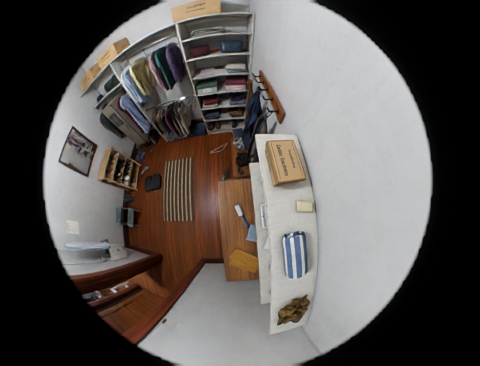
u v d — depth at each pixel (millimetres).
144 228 1788
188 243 1751
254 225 1052
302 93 359
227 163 2169
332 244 274
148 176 2032
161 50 563
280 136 487
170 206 1930
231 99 1610
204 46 714
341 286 162
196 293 714
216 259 1646
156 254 1559
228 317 426
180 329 227
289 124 545
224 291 786
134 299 795
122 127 1317
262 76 718
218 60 1112
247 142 1263
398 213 62
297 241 298
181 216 1883
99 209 1066
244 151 1735
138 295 982
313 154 391
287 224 381
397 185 72
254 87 1114
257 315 431
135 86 826
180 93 1584
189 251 1708
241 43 724
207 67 1206
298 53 251
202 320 369
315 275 310
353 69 90
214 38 730
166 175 2105
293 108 466
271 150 397
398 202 66
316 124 336
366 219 157
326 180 330
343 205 249
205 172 2120
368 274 89
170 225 1833
